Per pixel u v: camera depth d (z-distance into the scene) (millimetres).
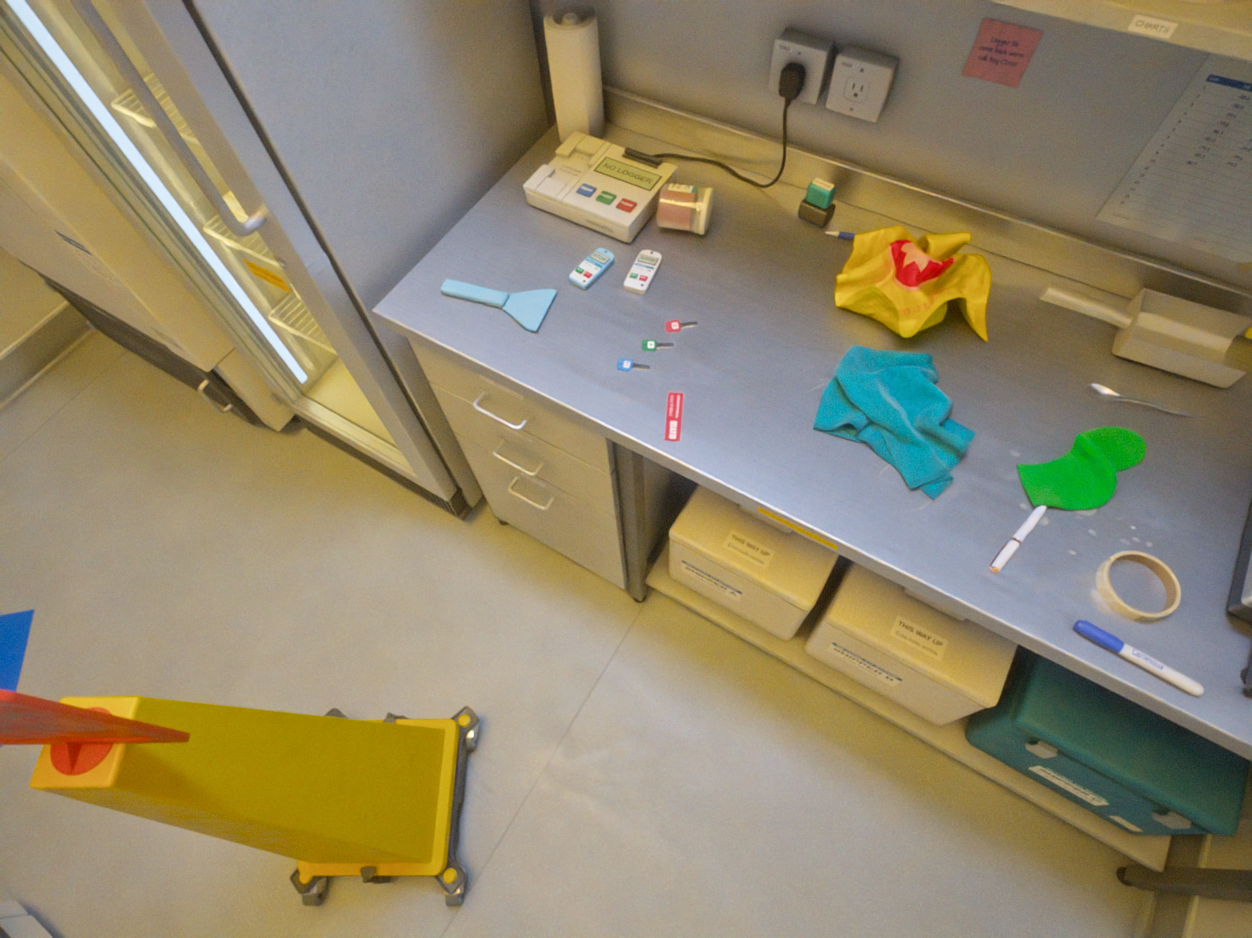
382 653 1816
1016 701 1309
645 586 1755
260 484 2091
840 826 1556
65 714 563
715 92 1217
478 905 1530
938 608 1331
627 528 1414
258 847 1197
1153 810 1232
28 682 1843
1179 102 872
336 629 1856
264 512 2044
